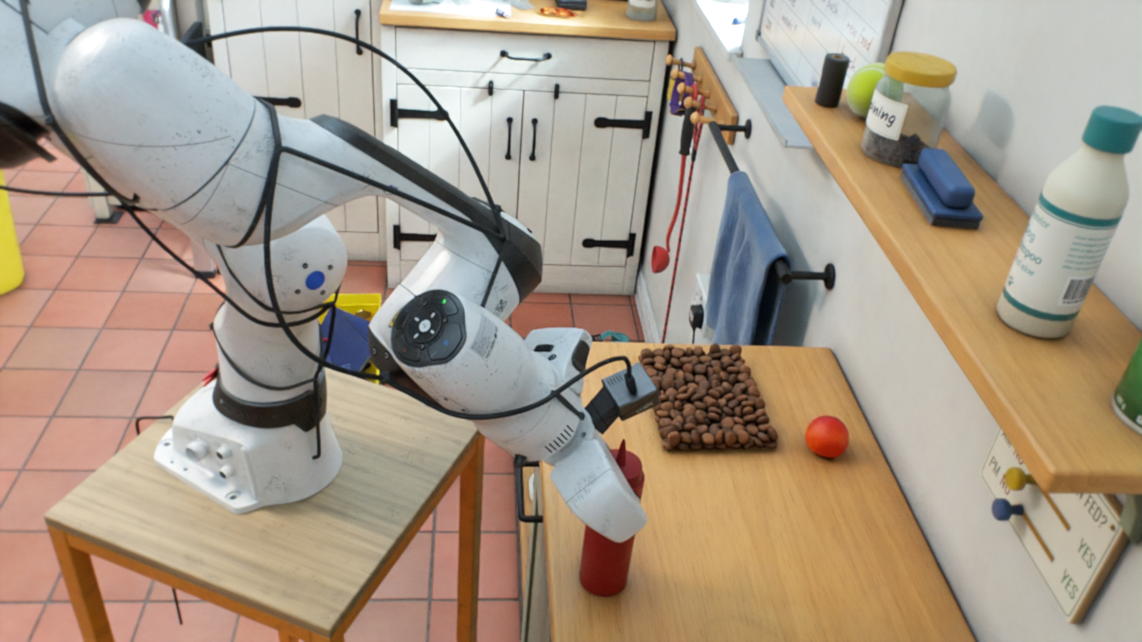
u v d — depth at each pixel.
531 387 0.821
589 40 2.726
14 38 0.654
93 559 2.142
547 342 0.906
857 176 1.029
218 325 1.029
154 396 2.609
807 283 1.632
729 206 1.774
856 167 1.048
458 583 1.451
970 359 0.769
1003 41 1.045
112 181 0.854
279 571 1.052
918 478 1.216
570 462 0.887
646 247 3.130
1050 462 0.665
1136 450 0.683
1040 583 0.954
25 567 2.110
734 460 1.269
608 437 1.286
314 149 0.733
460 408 0.797
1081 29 0.911
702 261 2.372
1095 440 0.688
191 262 3.172
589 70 2.775
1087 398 0.730
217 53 2.836
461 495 1.348
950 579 1.130
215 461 1.135
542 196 2.992
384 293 3.119
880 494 1.238
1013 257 0.907
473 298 0.851
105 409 2.551
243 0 2.757
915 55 1.045
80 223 3.317
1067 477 0.659
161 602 2.066
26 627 1.985
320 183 0.737
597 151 2.921
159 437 1.209
